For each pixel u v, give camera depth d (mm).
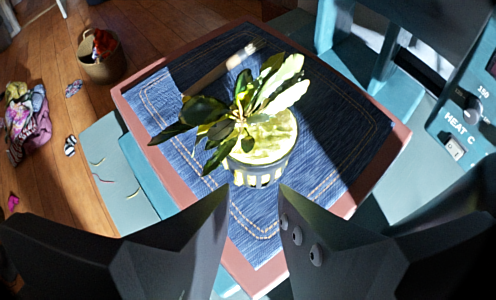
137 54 1759
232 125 126
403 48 270
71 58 1872
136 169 278
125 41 1885
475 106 134
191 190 195
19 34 2547
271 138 151
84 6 2515
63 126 1428
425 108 336
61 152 1308
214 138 118
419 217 129
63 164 1257
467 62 135
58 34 2208
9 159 1301
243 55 268
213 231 73
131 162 284
